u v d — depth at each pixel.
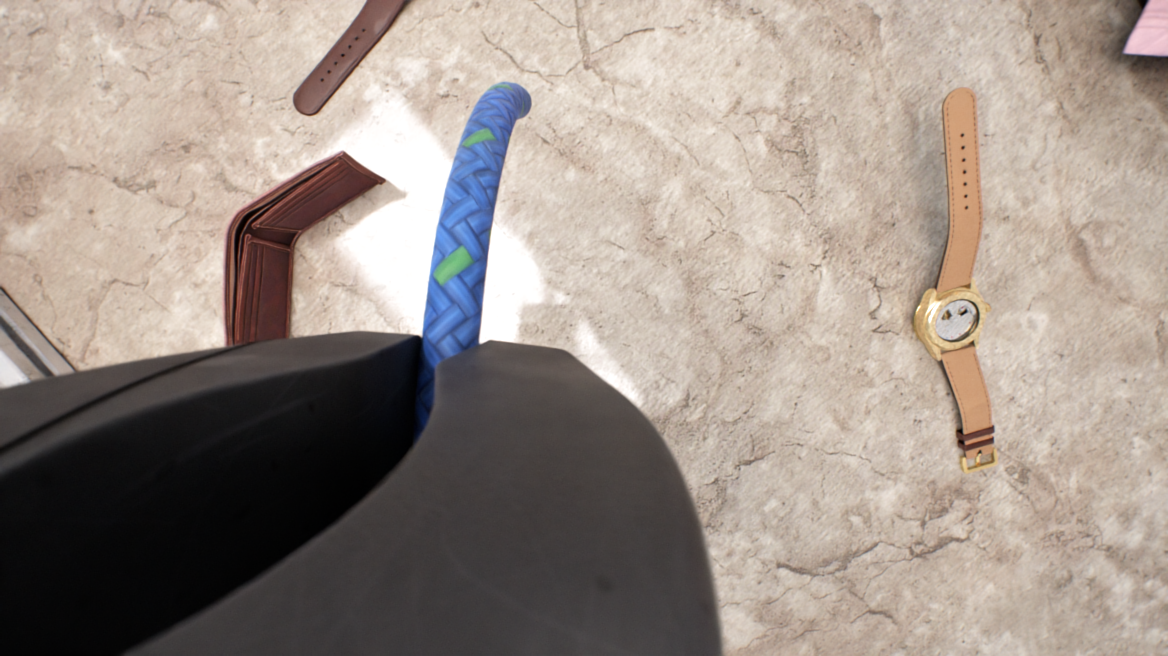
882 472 0.330
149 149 0.305
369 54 0.306
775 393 0.325
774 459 0.327
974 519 0.334
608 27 0.310
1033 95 0.320
